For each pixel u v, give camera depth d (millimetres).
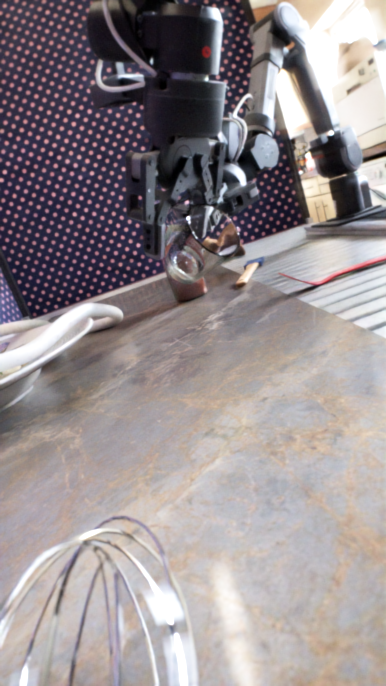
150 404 288
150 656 104
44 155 1073
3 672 115
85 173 1104
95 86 352
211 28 283
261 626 109
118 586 85
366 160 2323
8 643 126
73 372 446
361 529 129
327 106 716
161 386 315
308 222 1194
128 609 128
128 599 132
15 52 972
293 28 622
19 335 558
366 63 1740
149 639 108
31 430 317
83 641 120
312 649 97
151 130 330
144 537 160
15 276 1168
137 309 716
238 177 548
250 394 251
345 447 173
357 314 329
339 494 148
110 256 1187
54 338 413
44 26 960
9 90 1003
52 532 182
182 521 162
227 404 248
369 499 140
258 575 126
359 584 111
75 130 1063
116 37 292
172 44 286
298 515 145
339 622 102
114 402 316
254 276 658
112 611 129
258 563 131
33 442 292
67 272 1185
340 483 153
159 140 330
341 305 365
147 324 561
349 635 97
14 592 81
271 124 634
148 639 108
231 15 1013
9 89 1002
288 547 133
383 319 300
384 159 1864
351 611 104
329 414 201
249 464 184
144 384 332
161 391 305
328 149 755
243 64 1062
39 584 151
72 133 1065
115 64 352
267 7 3312
